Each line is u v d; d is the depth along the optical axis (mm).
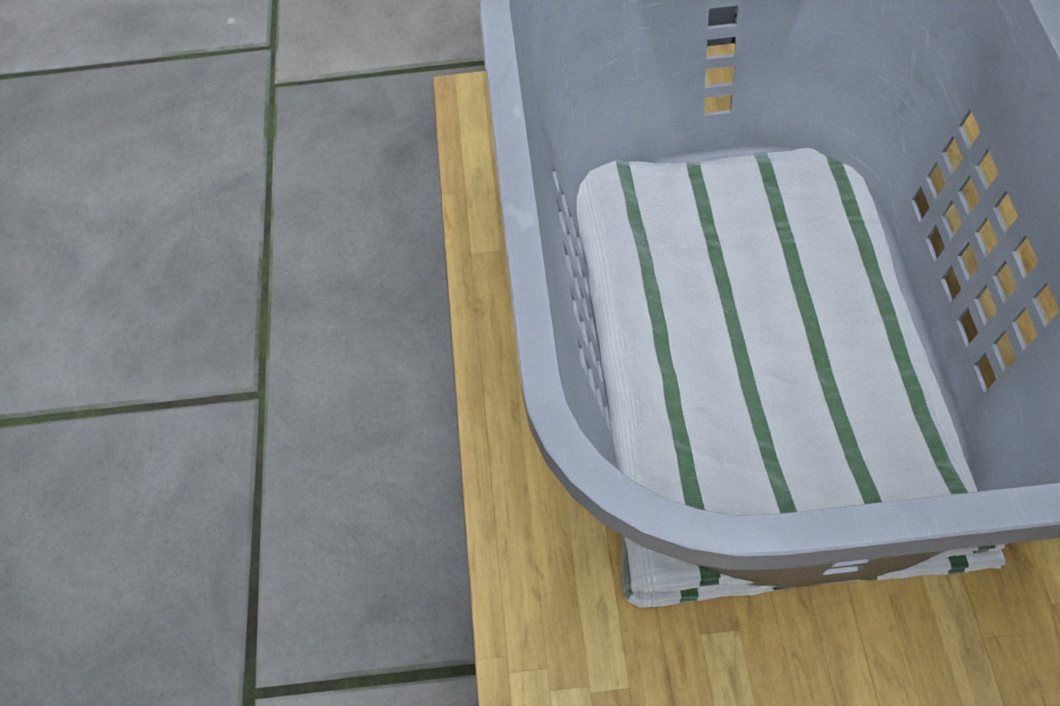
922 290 756
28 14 1764
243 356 1384
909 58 753
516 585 675
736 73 802
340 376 1359
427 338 1382
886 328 745
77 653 1186
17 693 1166
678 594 651
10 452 1326
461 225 831
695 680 637
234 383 1363
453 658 1160
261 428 1331
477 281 802
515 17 673
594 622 659
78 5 1769
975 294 693
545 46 725
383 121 1591
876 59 773
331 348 1382
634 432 682
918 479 673
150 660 1177
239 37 1707
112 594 1221
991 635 642
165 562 1238
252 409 1340
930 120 745
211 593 1215
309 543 1240
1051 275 620
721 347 740
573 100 768
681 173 831
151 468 1304
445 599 1196
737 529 473
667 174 829
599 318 730
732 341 744
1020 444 642
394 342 1381
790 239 790
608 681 640
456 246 820
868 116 797
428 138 1568
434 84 914
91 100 1649
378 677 1159
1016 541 479
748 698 630
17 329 1426
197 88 1650
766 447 695
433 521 1246
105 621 1204
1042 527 469
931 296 744
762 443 696
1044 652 635
